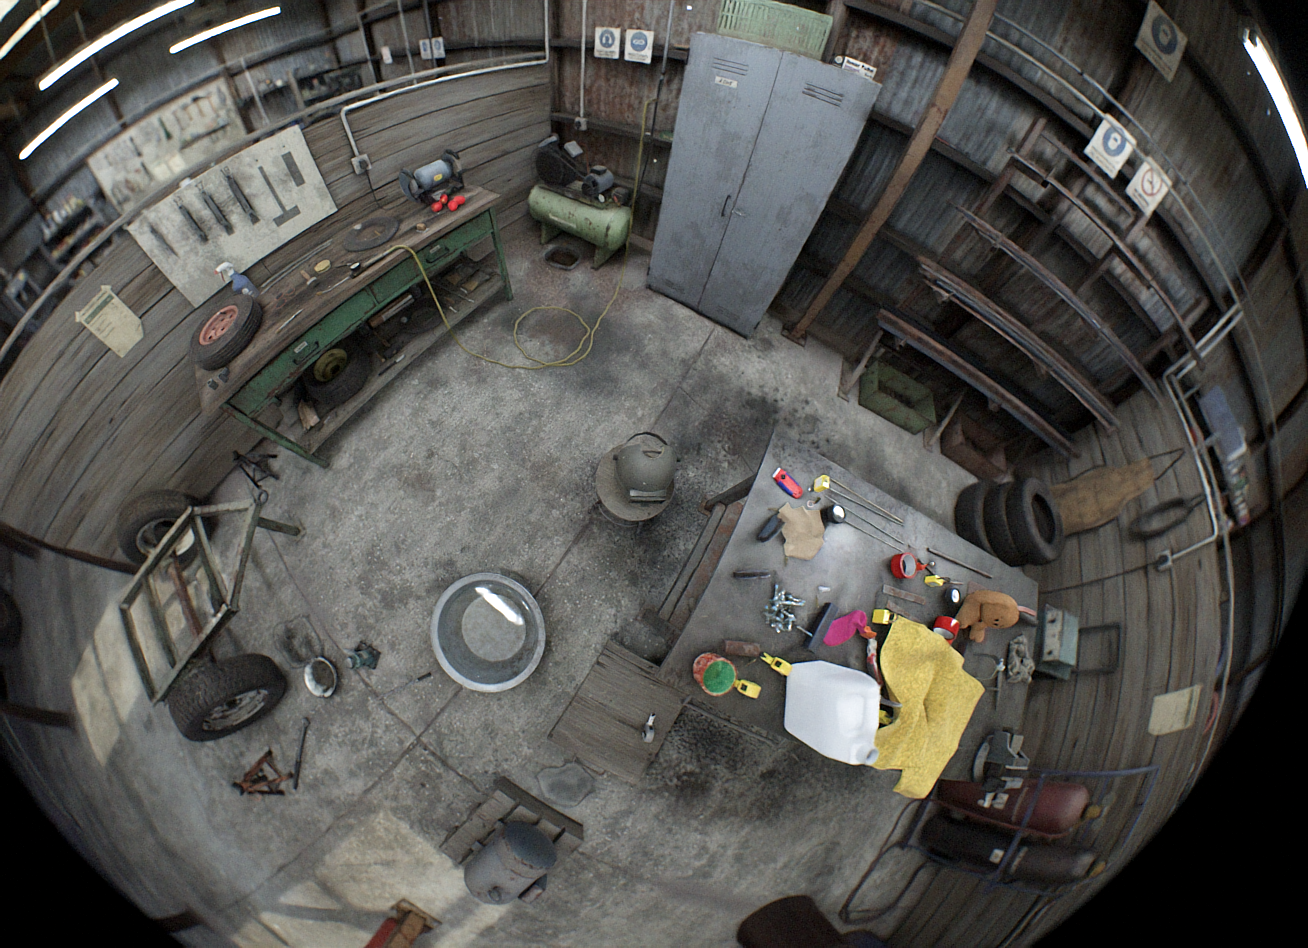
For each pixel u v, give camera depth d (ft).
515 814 1.763
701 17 4.642
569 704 2.860
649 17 5.125
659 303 7.959
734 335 7.464
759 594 2.182
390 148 4.811
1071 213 2.485
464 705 2.890
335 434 5.206
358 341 5.862
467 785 2.106
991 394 4.261
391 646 3.231
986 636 1.533
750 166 4.737
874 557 2.299
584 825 1.870
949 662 1.358
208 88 6.690
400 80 4.204
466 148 6.268
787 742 2.577
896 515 2.542
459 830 1.464
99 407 1.678
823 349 7.386
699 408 6.204
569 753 2.607
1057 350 3.459
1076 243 2.443
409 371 6.269
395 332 6.073
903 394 6.419
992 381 4.301
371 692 2.725
